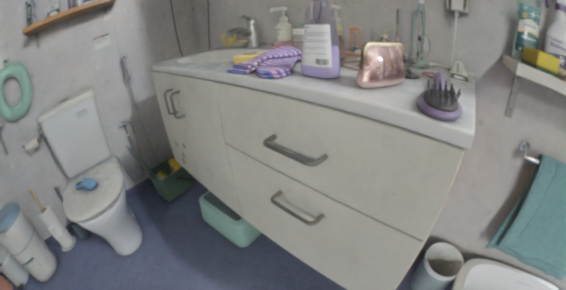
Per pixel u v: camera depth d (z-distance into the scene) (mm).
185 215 1268
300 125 430
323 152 420
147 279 875
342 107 349
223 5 1120
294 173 505
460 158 255
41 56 654
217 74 541
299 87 390
